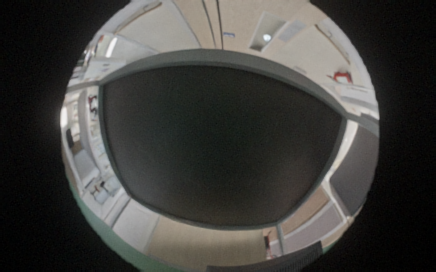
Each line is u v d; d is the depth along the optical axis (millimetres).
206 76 265
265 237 1068
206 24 563
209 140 332
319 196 1103
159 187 455
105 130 365
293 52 798
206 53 206
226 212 492
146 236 364
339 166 301
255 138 320
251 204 451
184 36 875
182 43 1080
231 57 208
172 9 270
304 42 474
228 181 391
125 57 1455
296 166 353
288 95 264
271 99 275
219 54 206
